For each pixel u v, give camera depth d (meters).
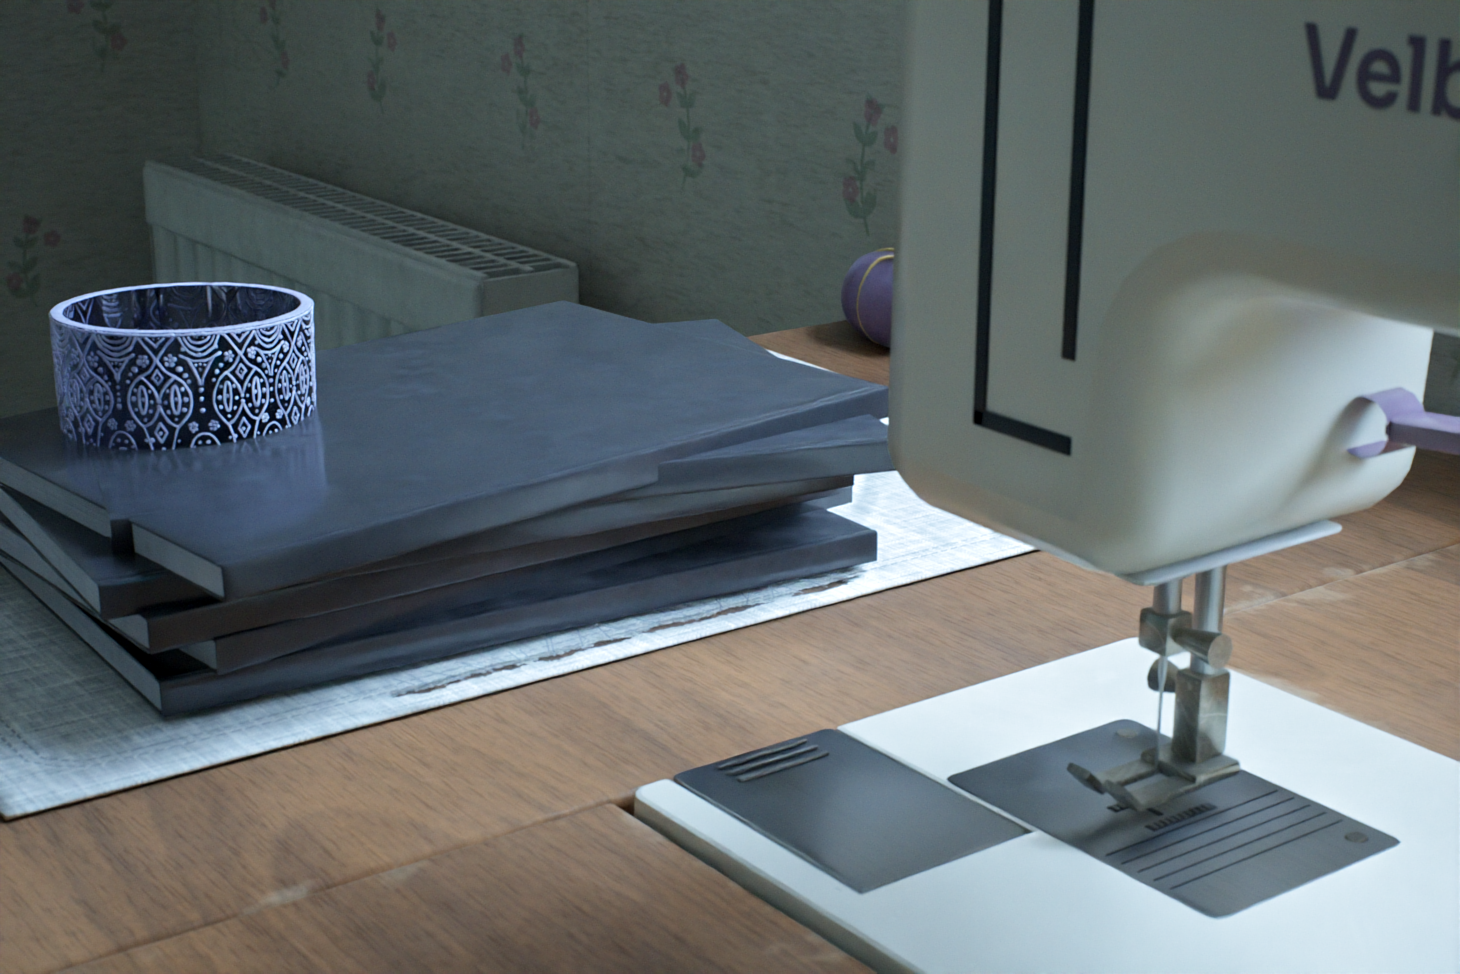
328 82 1.631
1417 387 0.506
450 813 0.542
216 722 0.588
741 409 0.676
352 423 0.672
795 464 0.657
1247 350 0.464
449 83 1.491
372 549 0.583
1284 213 0.412
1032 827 0.531
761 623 0.665
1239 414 0.469
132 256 1.818
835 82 1.171
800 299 1.227
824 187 1.193
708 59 1.256
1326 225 0.405
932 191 0.488
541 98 1.403
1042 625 0.665
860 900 0.495
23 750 0.570
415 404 0.690
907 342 0.504
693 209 1.293
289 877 0.510
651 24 1.294
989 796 0.546
